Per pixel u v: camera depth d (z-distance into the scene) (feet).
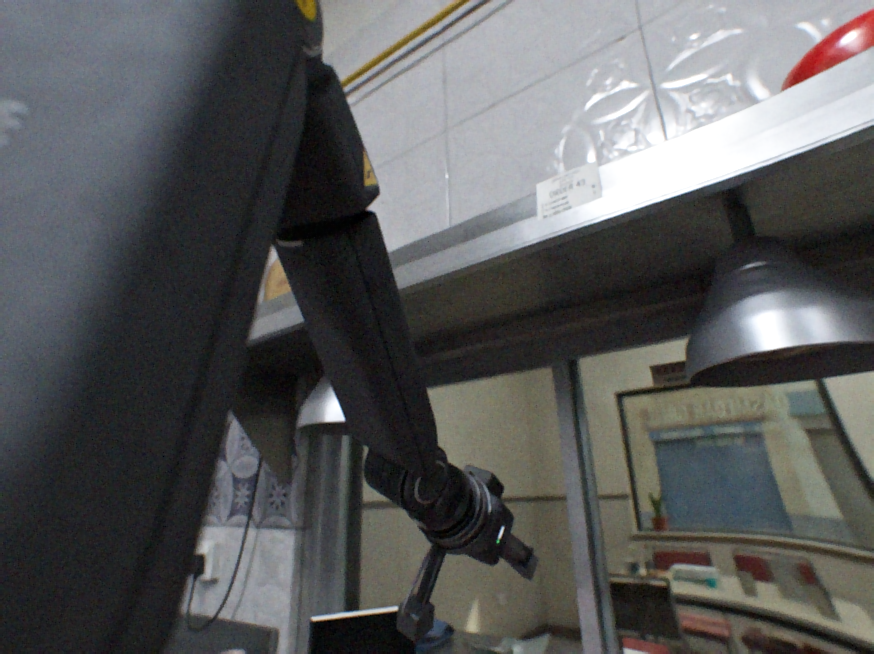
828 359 1.682
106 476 0.280
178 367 0.341
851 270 2.097
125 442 0.293
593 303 2.601
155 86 0.380
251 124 0.459
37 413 0.258
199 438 0.354
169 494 0.321
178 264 0.351
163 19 0.425
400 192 3.818
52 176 0.342
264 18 0.502
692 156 1.485
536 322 2.773
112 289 0.300
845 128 1.231
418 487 1.083
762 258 1.551
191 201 0.370
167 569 0.315
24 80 0.414
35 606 0.253
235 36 0.451
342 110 0.720
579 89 3.050
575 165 2.912
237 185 0.429
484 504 1.325
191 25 0.422
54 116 0.382
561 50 3.230
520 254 1.744
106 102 0.379
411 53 4.261
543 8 3.440
